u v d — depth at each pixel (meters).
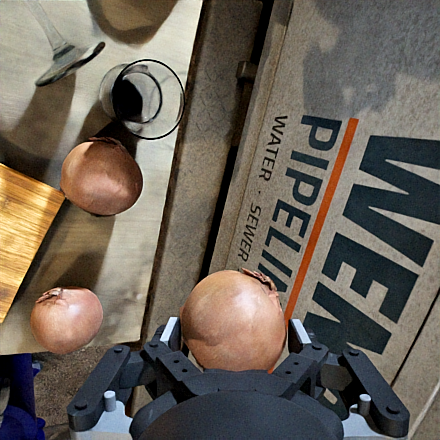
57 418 1.429
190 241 0.927
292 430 0.084
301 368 0.147
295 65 0.597
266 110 0.666
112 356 0.167
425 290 0.387
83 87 0.313
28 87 0.290
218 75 0.785
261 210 0.664
